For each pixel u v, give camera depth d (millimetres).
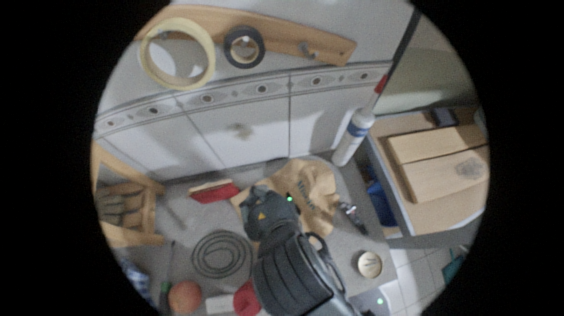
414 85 485
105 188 428
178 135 362
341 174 542
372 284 407
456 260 1149
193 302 335
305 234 222
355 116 370
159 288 390
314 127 452
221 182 424
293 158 565
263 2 195
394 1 210
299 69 292
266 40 228
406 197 438
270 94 325
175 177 522
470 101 625
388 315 835
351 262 432
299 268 141
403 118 557
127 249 427
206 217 479
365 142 540
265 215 265
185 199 501
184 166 478
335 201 498
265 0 193
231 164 529
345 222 478
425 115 567
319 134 488
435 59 401
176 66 240
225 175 537
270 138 452
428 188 430
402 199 436
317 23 233
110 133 300
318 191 470
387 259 433
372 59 308
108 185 477
